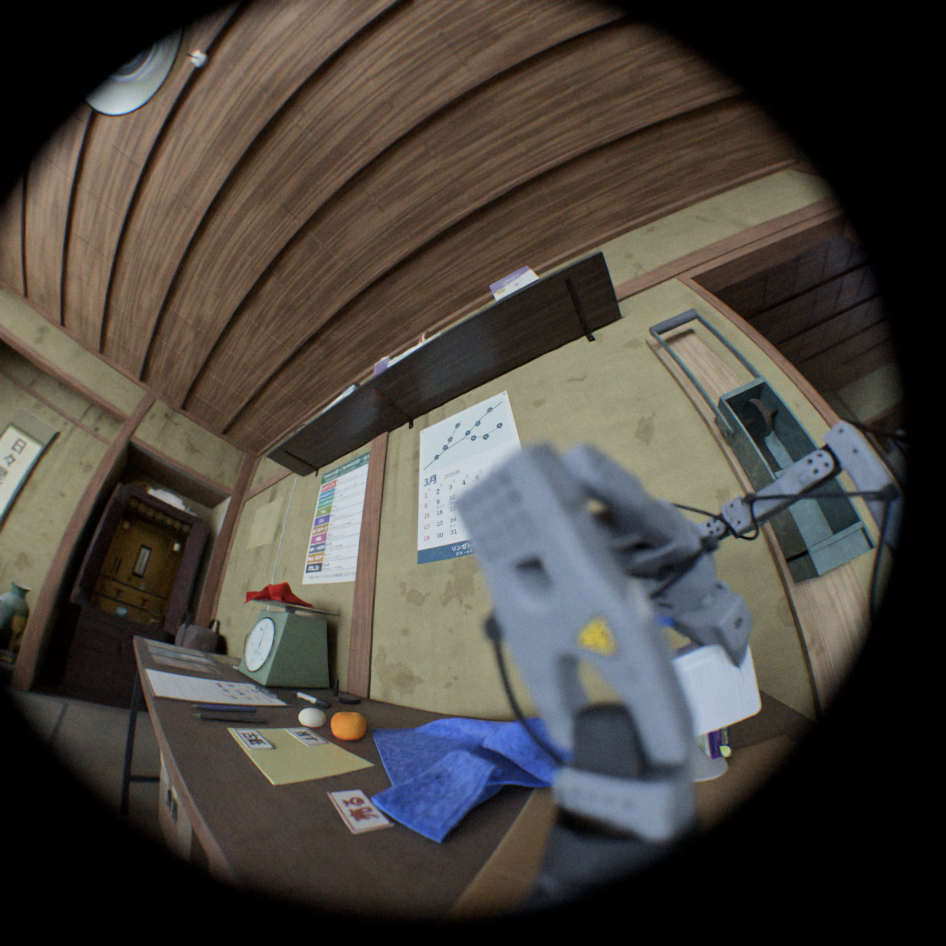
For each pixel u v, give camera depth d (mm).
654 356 671
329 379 1859
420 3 326
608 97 531
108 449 1418
